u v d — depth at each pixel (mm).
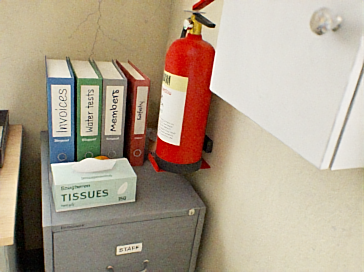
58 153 1130
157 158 1069
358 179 595
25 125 1397
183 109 969
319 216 683
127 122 1237
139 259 1074
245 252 944
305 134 492
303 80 492
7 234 823
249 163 909
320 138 466
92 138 1150
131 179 1021
